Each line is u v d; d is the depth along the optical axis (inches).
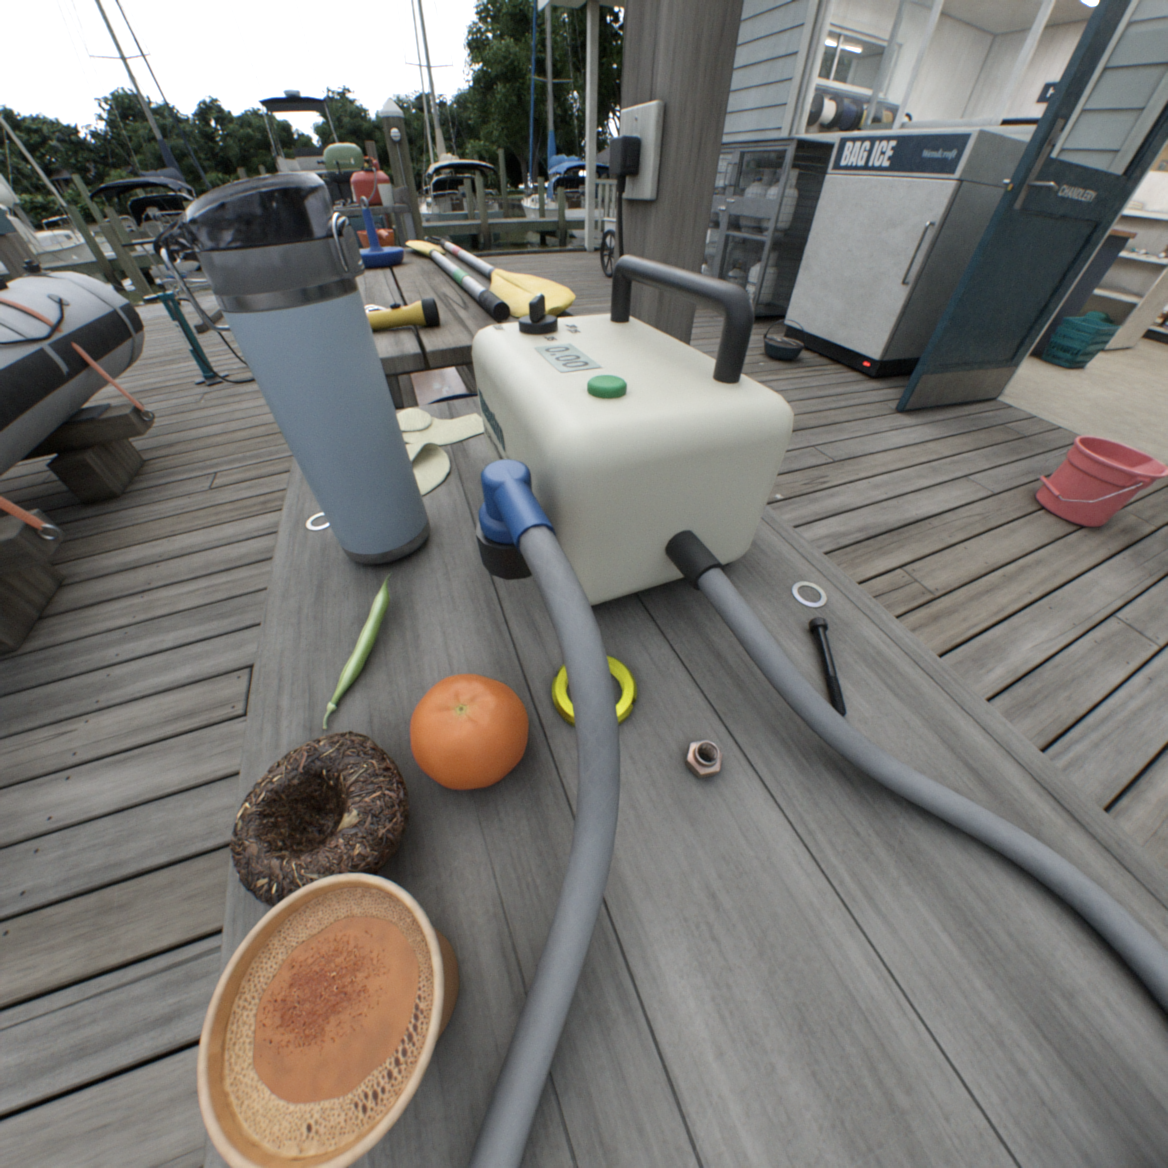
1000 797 8.64
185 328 86.39
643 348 12.01
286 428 10.03
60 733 32.84
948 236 76.27
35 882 25.13
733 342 9.41
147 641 40.21
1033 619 43.66
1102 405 94.70
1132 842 7.84
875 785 8.94
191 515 55.82
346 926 5.11
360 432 10.50
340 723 9.89
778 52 111.68
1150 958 6.05
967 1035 5.96
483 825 8.40
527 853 8.05
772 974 6.66
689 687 10.77
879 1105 5.46
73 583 46.27
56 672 37.18
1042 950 6.68
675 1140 5.28
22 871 25.51
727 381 10.08
